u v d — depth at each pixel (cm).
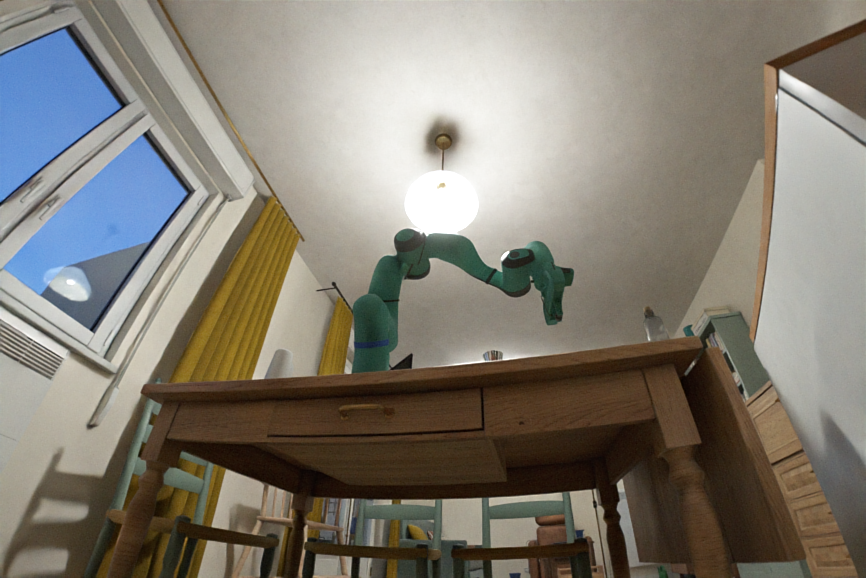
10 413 81.2
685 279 311.7
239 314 184.4
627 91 185.4
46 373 94.1
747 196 230.9
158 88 151.4
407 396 69.8
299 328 277.1
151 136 160.3
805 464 149.4
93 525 104.3
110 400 118.2
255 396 75.0
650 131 203.6
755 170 217.0
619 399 61.0
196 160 184.0
